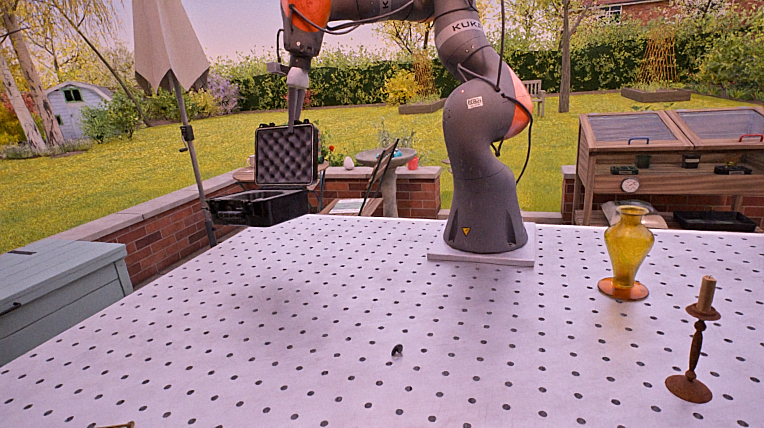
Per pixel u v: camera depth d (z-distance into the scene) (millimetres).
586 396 623
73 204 5587
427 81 19259
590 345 734
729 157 2463
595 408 601
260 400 667
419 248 1197
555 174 5126
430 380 681
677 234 1155
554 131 8330
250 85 21837
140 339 860
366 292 976
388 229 1365
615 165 2758
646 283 919
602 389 634
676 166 2616
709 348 703
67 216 5003
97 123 12380
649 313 811
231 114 21955
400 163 2941
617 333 760
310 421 618
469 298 922
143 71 2603
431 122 11574
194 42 2676
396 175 3124
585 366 685
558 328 788
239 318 908
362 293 973
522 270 1021
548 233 1231
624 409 595
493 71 1053
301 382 700
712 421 565
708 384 628
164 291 1060
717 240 1099
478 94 999
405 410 624
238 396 679
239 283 1071
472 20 1081
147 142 12205
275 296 991
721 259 998
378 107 18621
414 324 836
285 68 1110
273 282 1062
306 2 1017
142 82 2714
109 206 5327
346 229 1395
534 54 17579
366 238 1303
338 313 897
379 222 1437
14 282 1679
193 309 961
